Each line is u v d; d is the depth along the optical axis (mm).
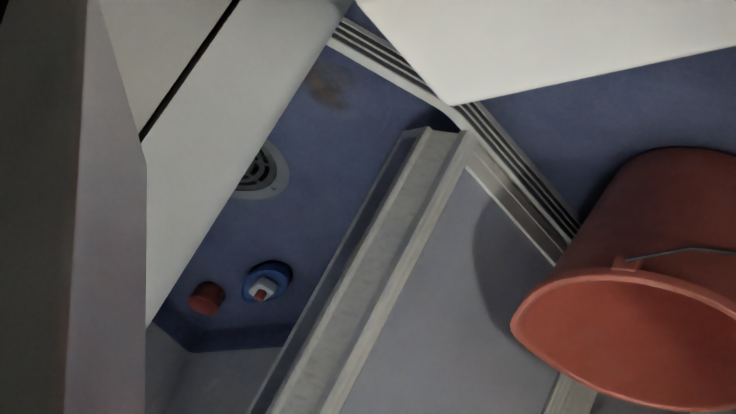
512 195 1840
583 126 1769
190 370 2542
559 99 1744
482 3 422
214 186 415
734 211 1650
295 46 445
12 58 62
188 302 2464
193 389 2492
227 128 420
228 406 2392
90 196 59
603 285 1832
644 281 1560
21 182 57
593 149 1797
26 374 50
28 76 61
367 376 1616
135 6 403
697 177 1682
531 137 1823
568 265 1657
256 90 431
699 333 1800
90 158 60
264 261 2339
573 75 433
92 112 62
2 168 57
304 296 2378
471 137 1796
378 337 1633
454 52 444
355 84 1873
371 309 1634
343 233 2184
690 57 1608
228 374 2462
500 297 1805
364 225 1727
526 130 1815
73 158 57
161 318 2545
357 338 1609
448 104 466
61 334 51
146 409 2498
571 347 1787
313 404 1566
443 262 1735
